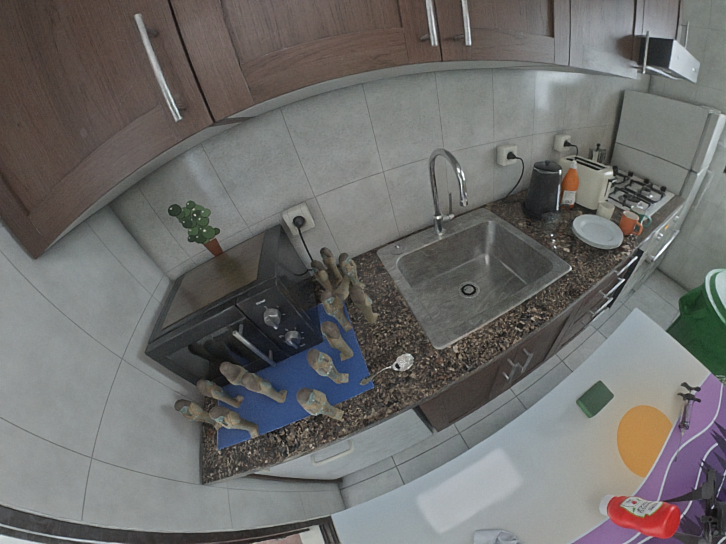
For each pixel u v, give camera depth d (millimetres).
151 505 193
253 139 519
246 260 544
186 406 380
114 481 153
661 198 922
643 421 440
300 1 208
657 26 454
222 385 528
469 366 537
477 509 398
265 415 486
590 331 1434
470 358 552
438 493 438
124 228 413
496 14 327
